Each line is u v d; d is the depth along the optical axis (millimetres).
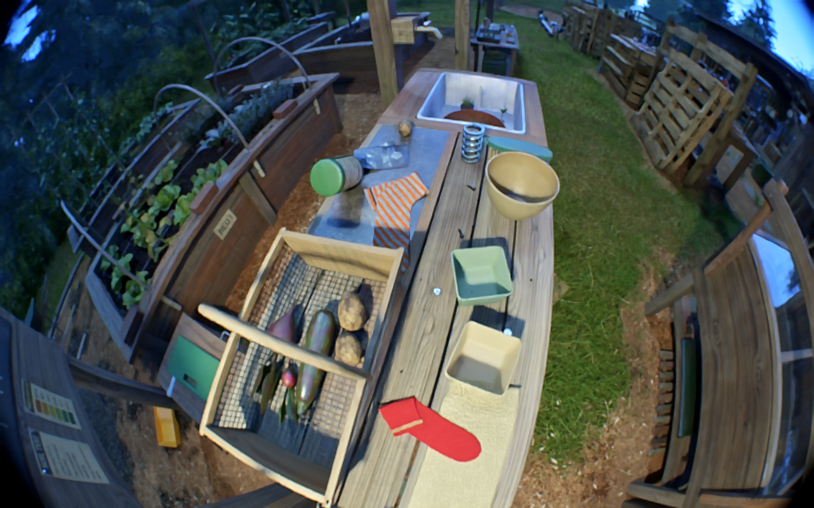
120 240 1287
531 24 5667
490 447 369
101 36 1968
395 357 490
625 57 2564
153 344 891
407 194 711
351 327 488
